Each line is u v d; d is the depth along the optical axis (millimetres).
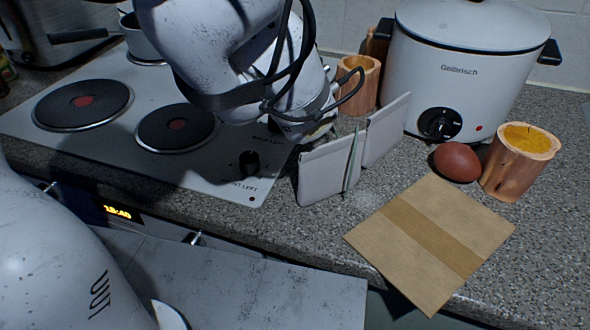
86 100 740
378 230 513
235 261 487
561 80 785
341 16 860
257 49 314
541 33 540
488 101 573
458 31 534
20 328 181
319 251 494
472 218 529
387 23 659
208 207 550
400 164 618
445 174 575
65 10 816
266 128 682
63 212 215
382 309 570
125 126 687
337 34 893
